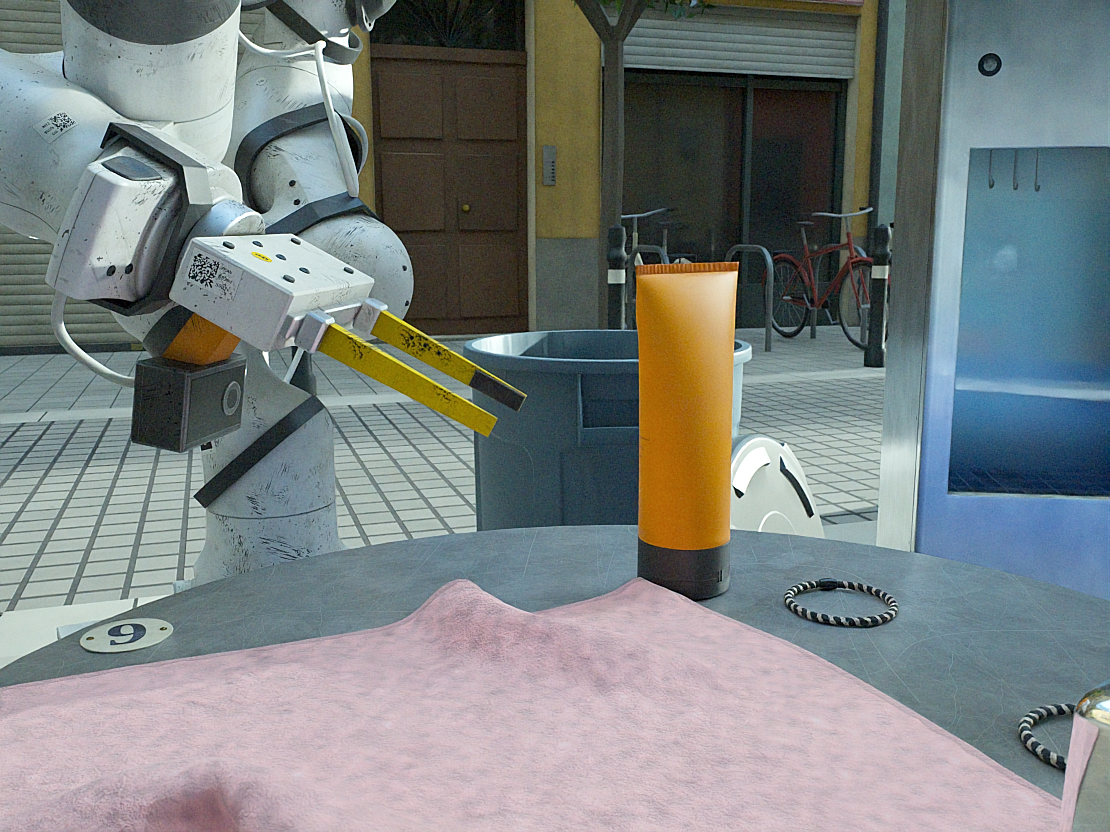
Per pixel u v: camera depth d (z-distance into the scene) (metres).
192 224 0.532
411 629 0.488
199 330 0.560
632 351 2.215
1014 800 0.347
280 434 0.838
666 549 0.541
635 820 0.334
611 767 0.367
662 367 0.522
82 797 0.322
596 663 0.435
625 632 0.490
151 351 0.848
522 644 0.451
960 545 1.281
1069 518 1.256
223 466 0.846
